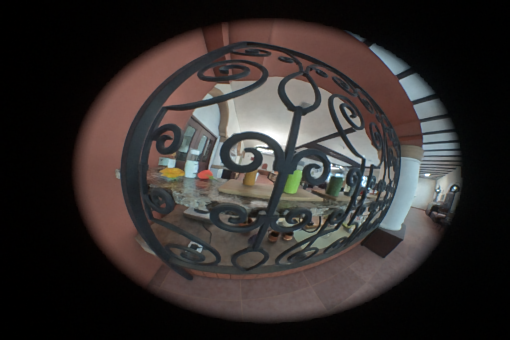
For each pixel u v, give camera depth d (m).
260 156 0.148
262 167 12.623
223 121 1.981
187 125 0.991
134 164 0.094
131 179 0.088
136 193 0.100
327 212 0.242
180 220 0.409
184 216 0.456
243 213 0.151
